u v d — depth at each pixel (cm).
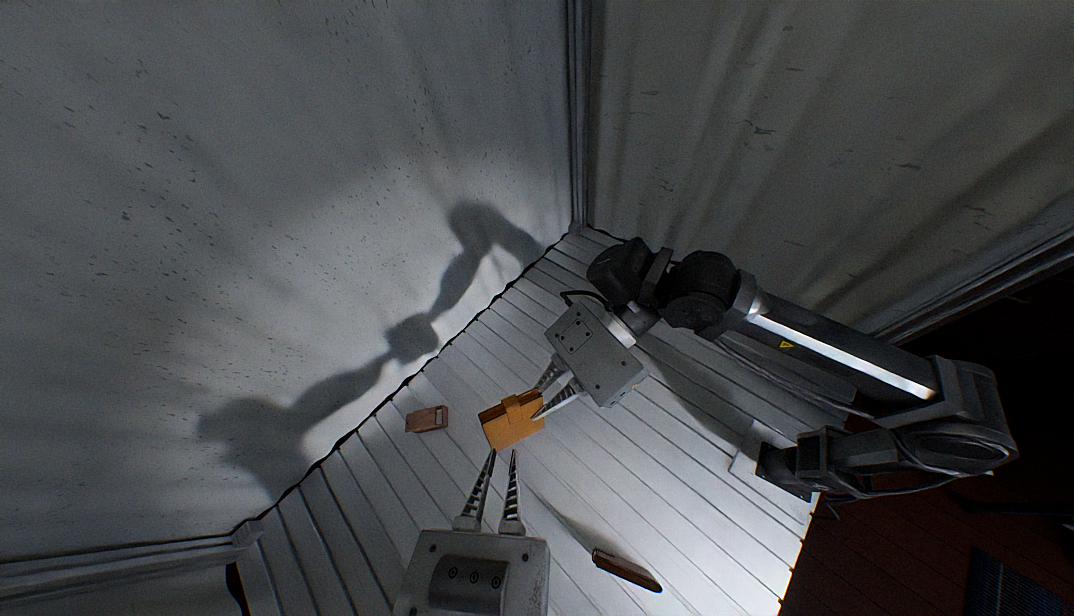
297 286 49.8
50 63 26.0
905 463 33.1
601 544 57.7
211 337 44.9
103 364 37.6
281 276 47.3
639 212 92.0
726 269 28.1
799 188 59.1
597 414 72.4
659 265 30.1
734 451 63.4
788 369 71.9
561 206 99.6
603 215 103.2
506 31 54.5
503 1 51.7
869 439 38.4
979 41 36.7
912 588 99.2
